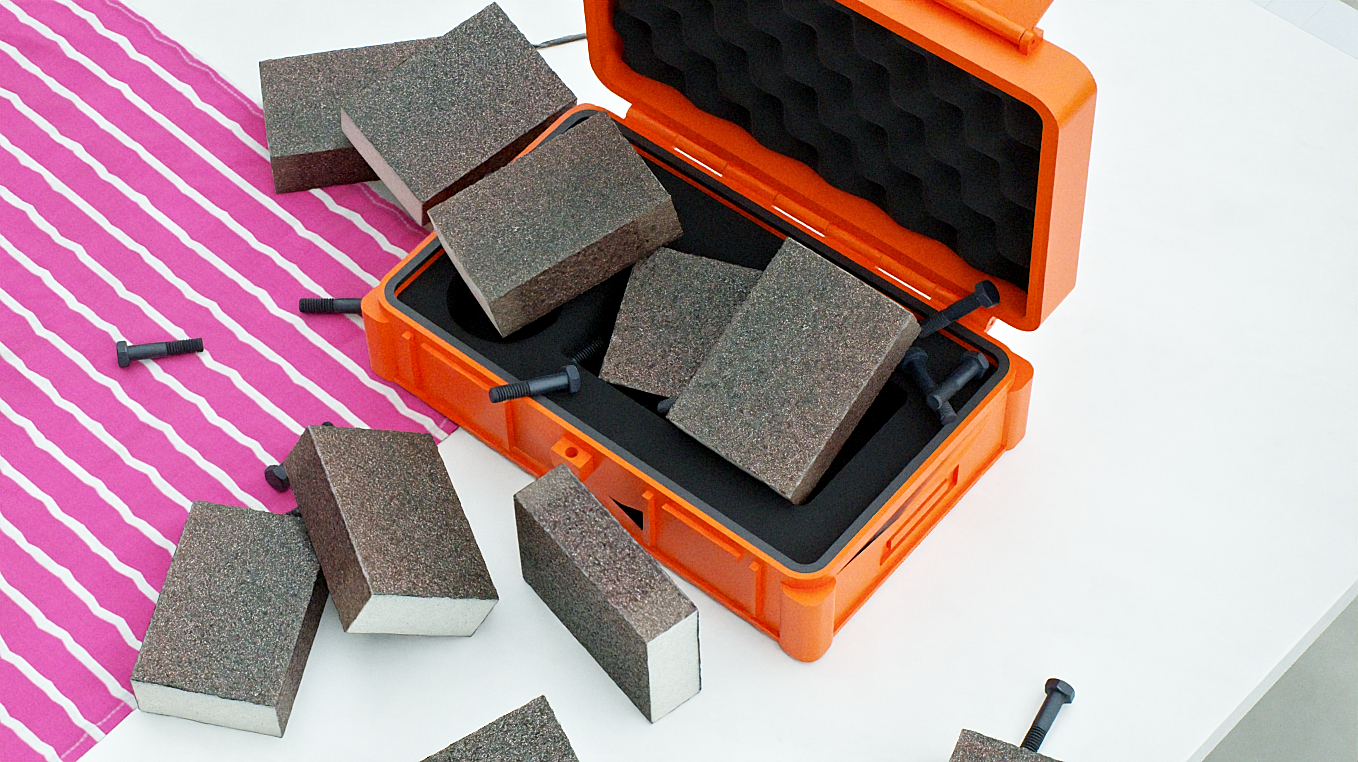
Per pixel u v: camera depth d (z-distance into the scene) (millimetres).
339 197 1510
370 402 1427
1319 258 1432
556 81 1473
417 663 1335
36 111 1566
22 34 1602
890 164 1350
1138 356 1405
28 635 1361
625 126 1450
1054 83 1214
